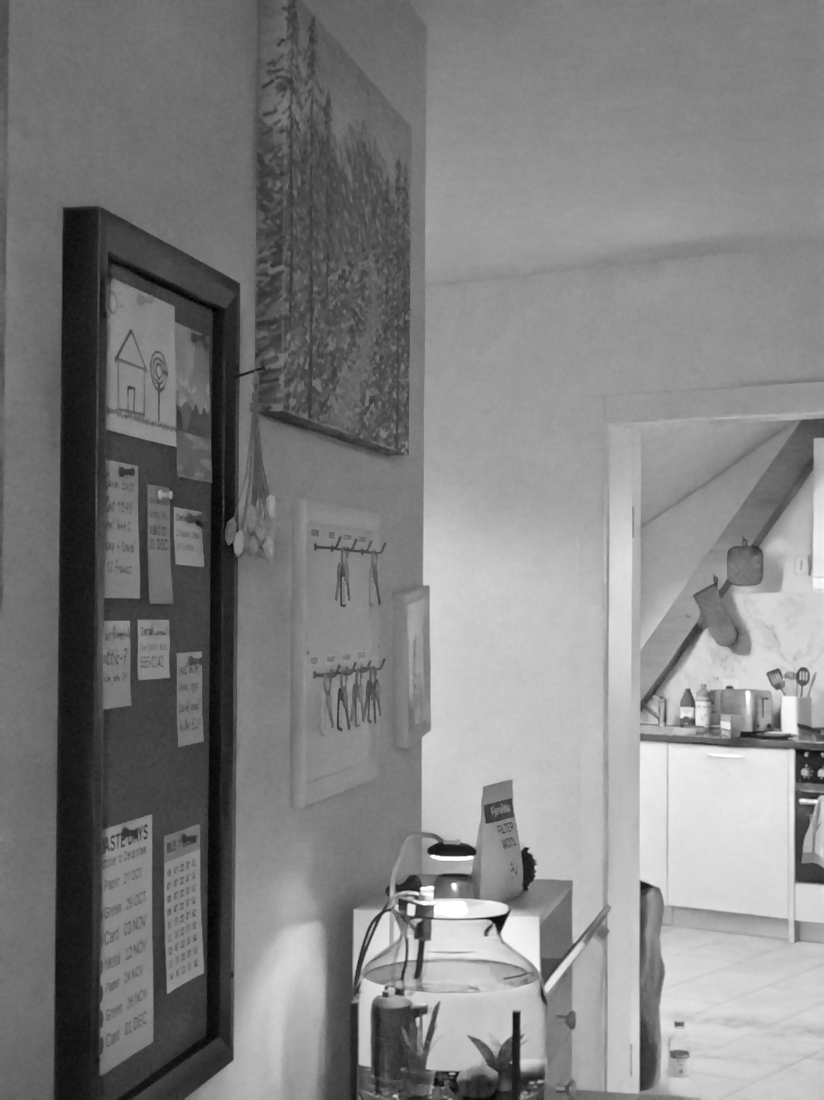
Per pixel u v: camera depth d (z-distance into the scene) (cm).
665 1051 641.5
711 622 924.4
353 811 257.3
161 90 182.1
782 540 918.1
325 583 239.1
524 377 537.2
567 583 527.5
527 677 534.4
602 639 518.4
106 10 168.1
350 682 251.8
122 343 167.6
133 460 170.9
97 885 157.1
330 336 231.4
